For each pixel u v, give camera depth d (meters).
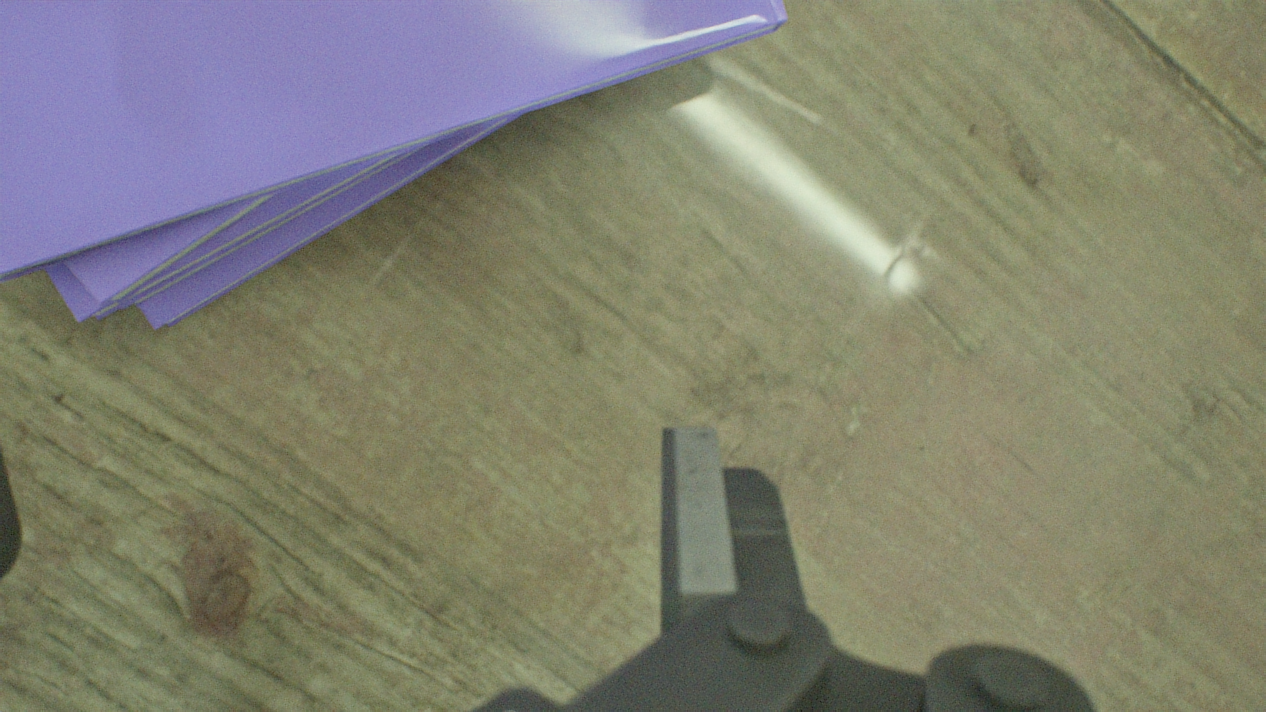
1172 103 0.251
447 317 0.236
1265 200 0.257
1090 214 0.252
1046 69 0.246
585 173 0.236
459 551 0.242
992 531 0.258
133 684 0.236
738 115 0.239
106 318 0.226
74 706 0.235
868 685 0.078
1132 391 0.258
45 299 0.224
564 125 0.234
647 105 0.236
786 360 0.246
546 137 0.234
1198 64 0.251
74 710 0.235
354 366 0.234
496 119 0.196
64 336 0.226
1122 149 0.251
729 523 0.102
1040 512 0.259
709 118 0.238
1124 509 0.262
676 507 0.097
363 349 0.234
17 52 0.176
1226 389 0.261
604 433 0.243
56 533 0.230
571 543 0.245
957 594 0.259
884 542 0.255
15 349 0.225
